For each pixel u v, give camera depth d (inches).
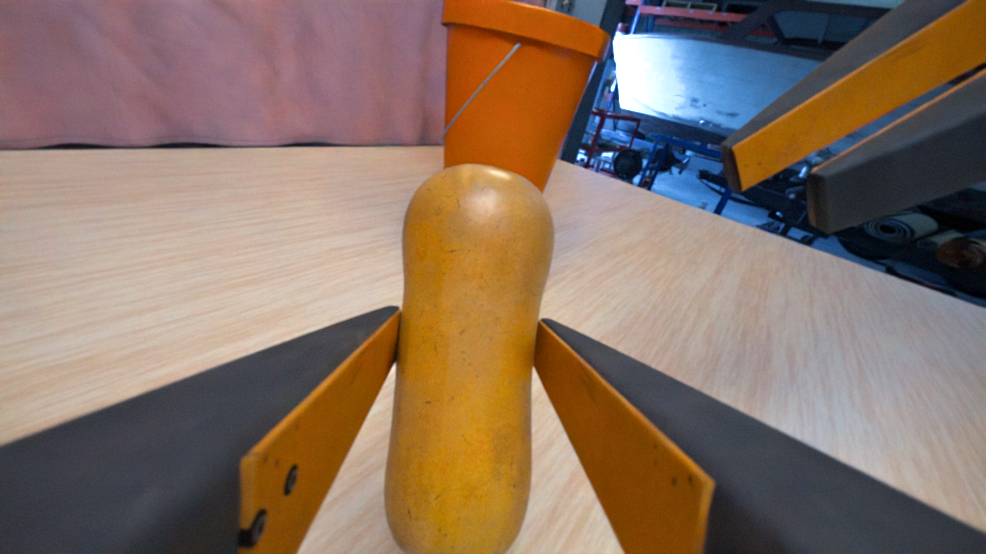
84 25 17.04
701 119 199.08
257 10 21.52
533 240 4.64
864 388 13.82
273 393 2.00
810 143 4.77
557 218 24.20
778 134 4.65
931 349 18.11
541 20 17.49
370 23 26.81
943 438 12.15
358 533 6.46
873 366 15.44
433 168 28.86
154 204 15.09
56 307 9.46
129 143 19.87
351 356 2.89
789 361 14.42
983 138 3.21
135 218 13.88
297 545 2.05
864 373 14.78
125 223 13.45
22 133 16.99
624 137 256.70
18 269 10.35
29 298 9.53
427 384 4.25
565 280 16.61
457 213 4.43
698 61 187.94
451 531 3.85
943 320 22.10
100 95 18.42
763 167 4.86
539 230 4.72
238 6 20.77
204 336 9.61
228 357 9.18
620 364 3.24
